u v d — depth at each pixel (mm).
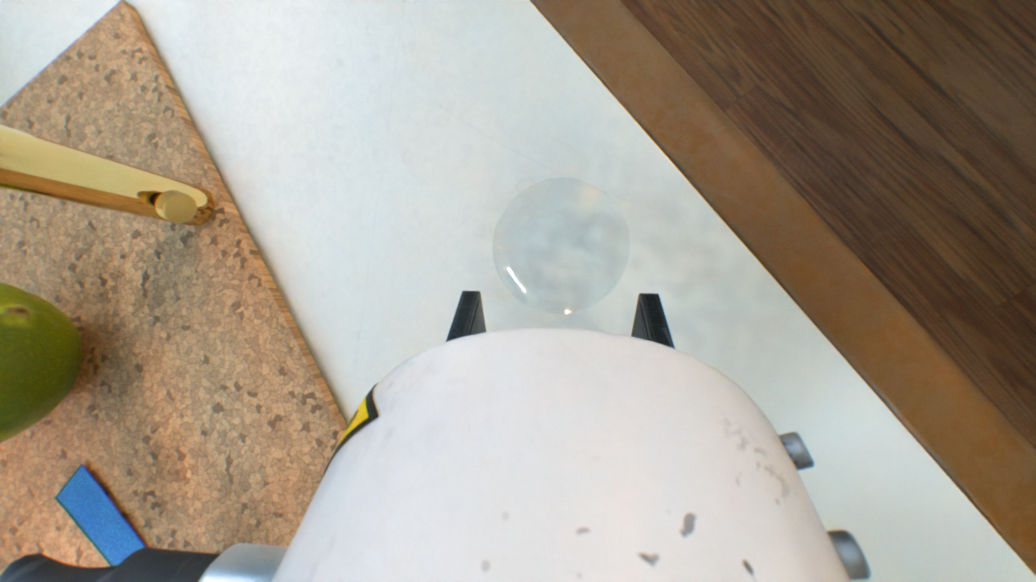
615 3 134
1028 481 107
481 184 137
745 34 827
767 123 814
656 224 126
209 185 151
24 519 162
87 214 162
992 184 740
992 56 747
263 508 143
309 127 150
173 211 131
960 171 750
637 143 128
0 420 129
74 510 155
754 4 826
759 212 121
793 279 119
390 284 142
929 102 763
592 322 128
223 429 147
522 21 136
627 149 128
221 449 147
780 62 813
